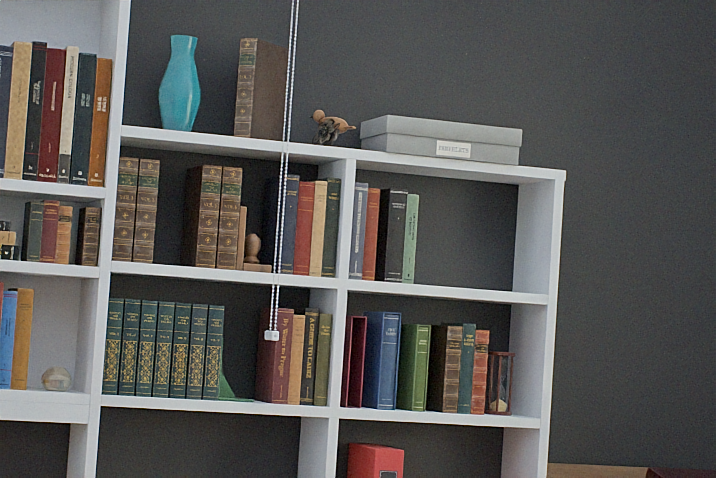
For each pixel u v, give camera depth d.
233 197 4.334
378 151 4.492
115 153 4.232
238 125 4.378
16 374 4.162
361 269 4.438
